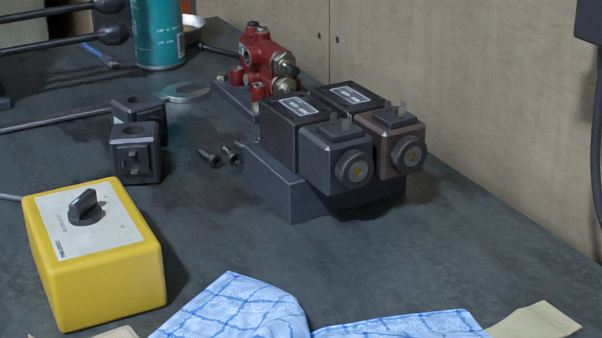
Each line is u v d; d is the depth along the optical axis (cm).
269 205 67.9
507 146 68.9
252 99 86.7
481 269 58.9
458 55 72.5
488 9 67.0
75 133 82.9
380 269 59.1
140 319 53.7
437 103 77.4
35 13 85.5
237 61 103.6
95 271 50.9
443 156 78.4
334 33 93.6
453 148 76.6
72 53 108.4
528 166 66.8
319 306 55.0
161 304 54.4
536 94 63.9
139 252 52.0
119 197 58.4
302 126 63.2
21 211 67.6
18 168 75.4
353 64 91.1
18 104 91.0
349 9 89.1
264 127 67.9
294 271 59.0
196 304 54.5
